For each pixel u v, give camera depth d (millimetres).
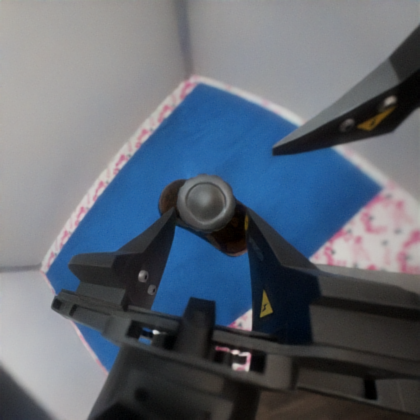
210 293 400
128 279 73
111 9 122
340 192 159
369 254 136
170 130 390
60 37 145
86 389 538
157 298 494
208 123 318
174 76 296
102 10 121
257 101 220
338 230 176
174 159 405
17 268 702
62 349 603
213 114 301
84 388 537
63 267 721
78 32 146
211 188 63
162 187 443
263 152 253
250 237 69
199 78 286
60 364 551
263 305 54
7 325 517
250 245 70
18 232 563
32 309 638
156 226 91
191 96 320
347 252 168
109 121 380
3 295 585
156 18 147
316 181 189
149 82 298
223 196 61
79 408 467
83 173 517
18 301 617
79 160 461
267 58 127
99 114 346
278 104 189
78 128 359
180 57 242
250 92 219
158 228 88
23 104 234
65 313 93
